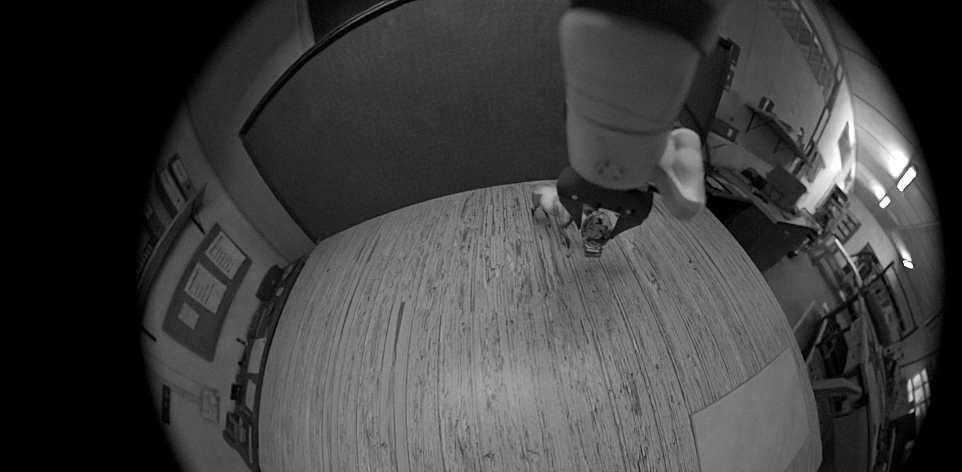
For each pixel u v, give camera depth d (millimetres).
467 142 467
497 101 379
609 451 211
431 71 255
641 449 206
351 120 266
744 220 769
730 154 770
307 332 298
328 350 281
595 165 107
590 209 306
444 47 209
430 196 592
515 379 282
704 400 234
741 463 138
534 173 608
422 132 397
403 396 253
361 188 462
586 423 240
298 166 259
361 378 259
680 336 309
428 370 284
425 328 329
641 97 51
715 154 792
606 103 61
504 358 301
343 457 156
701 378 258
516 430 236
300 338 284
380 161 418
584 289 374
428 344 311
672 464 181
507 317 343
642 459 196
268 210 380
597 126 78
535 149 532
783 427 139
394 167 455
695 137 94
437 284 387
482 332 327
